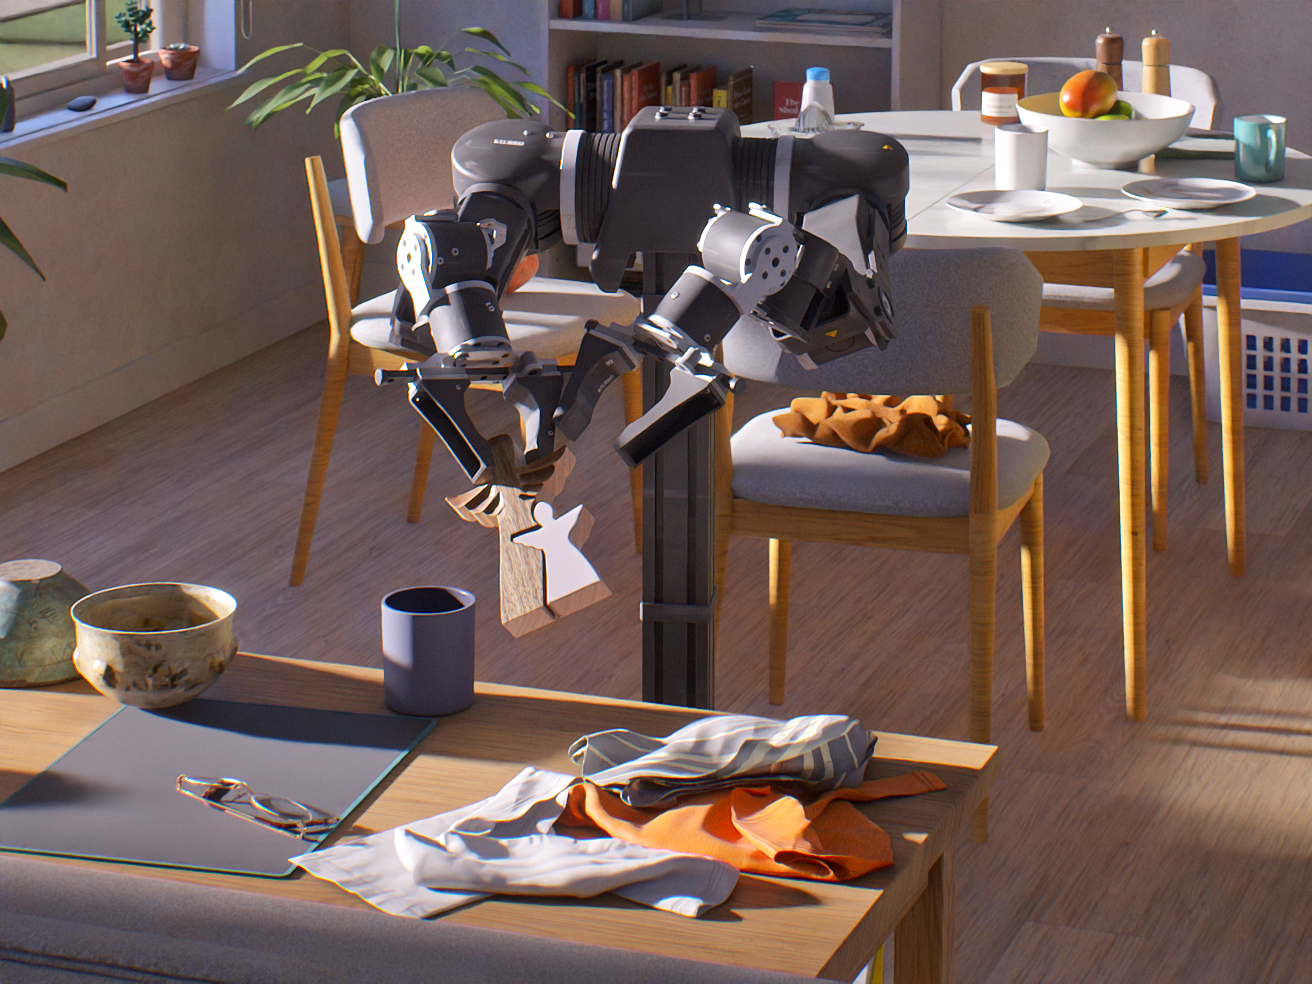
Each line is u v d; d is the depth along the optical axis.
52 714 2.915
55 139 6.556
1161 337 5.964
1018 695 5.253
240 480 6.416
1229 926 4.385
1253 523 6.179
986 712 4.665
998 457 4.829
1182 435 6.781
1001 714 5.168
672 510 3.104
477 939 2.356
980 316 4.594
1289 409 6.817
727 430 4.758
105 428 6.781
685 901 2.506
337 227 7.808
